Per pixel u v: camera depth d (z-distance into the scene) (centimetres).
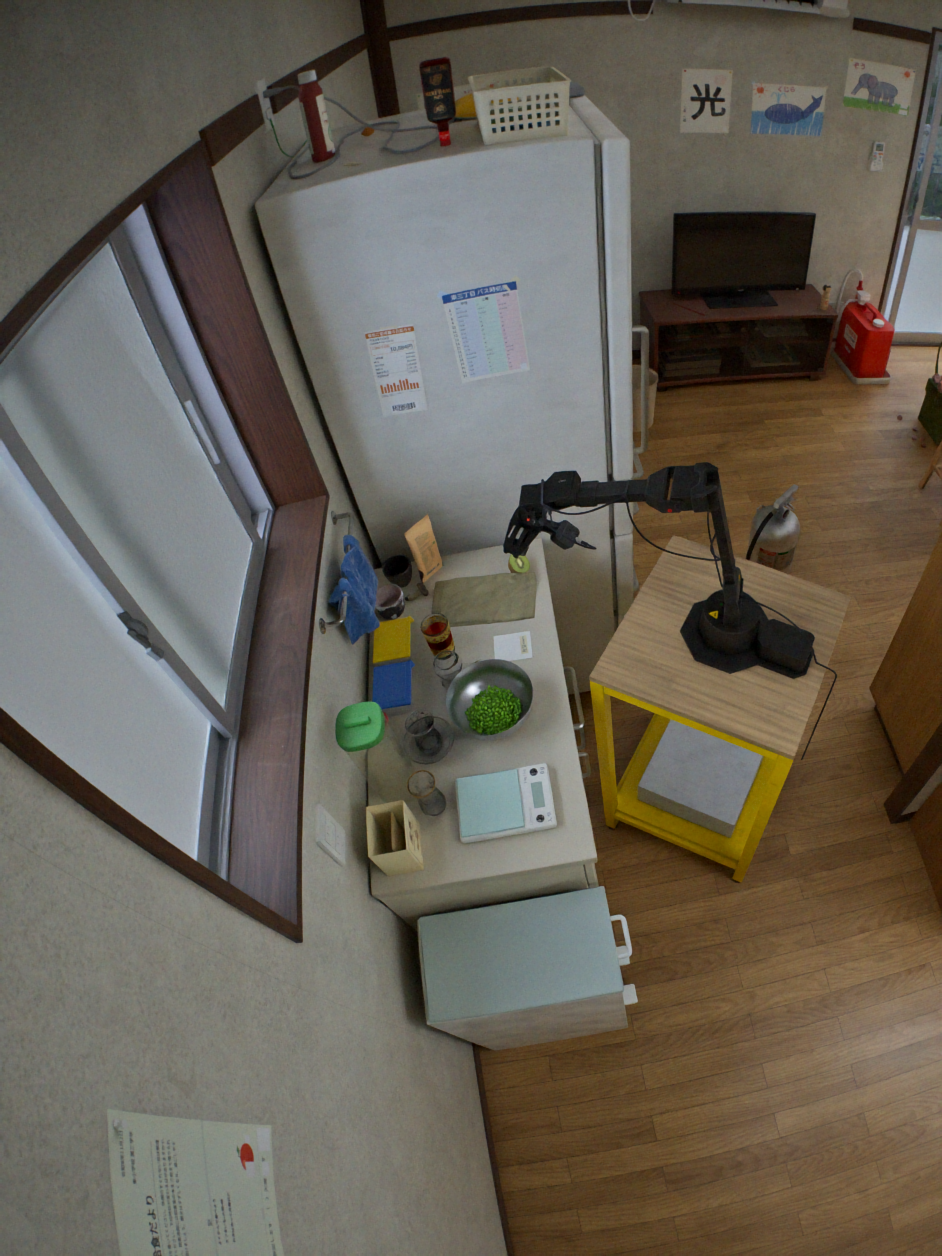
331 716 123.6
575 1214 162.7
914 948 201.3
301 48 110.7
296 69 108.8
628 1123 176.6
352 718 115.5
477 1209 139.5
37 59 28.0
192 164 70.9
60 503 60.5
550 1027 157.6
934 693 195.6
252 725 105.2
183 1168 47.1
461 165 95.9
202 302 91.4
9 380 49.5
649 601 161.1
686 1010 193.7
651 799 208.0
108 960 47.3
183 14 53.0
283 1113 70.5
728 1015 192.7
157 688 85.0
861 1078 181.4
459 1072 160.9
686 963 201.1
